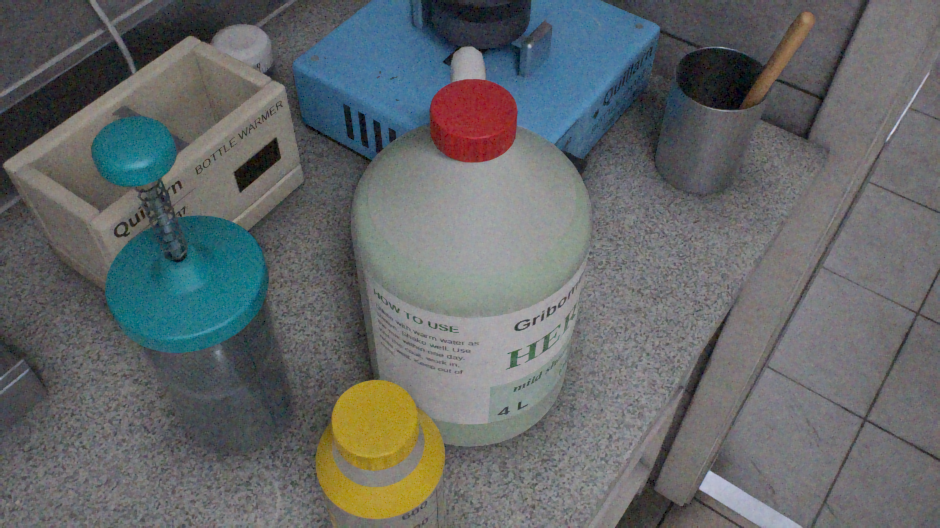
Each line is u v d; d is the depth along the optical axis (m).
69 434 0.687
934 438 1.682
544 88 0.808
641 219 0.825
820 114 0.874
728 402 1.290
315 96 0.839
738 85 0.825
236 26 0.895
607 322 0.754
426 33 0.854
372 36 0.851
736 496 1.605
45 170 0.709
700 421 1.368
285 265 0.788
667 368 0.727
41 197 0.683
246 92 0.770
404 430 0.463
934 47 0.775
